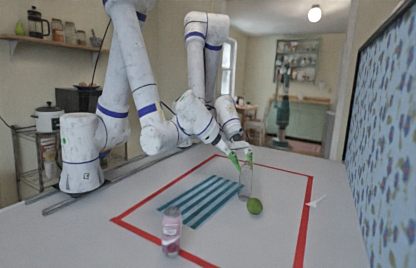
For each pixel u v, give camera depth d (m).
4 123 1.885
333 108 5.864
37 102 2.081
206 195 1.122
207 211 0.987
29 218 0.879
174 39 3.250
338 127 2.350
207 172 1.402
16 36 1.696
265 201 1.100
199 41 1.360
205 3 2.938
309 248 0.802
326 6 3.777
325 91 5.914
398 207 0.564
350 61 2.238
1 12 1.786
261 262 0.728
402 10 0.685
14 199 2.011
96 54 2.457
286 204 1.083
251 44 6.726
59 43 1.966
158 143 0.835
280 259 0.745
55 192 1.061
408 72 0.615
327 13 4.142
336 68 5.727
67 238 0.785
